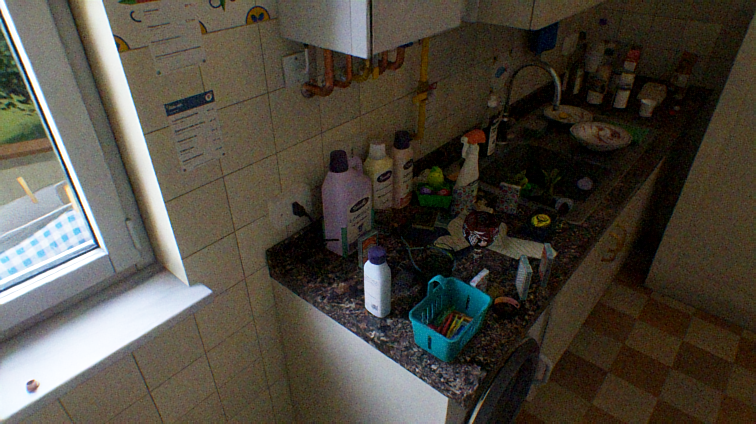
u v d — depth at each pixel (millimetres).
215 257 1119
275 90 1078
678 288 2375
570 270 1246
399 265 1187
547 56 2198
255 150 1094
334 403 1372
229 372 1306
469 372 980
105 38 807
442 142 1743
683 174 2613
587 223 1417
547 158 1839
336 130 1281
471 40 1639
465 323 1071
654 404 1921
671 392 1967
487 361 1003
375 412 1223
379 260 1024
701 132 2470
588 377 2029
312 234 1333
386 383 1119
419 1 945
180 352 1144
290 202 1204
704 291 2233
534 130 1902
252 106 1044
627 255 2480
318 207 1340
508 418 1534
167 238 1049
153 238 1117
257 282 1261
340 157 1153
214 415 1324
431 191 1477
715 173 1998
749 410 1897
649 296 2434
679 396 1951
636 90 2355
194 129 956
